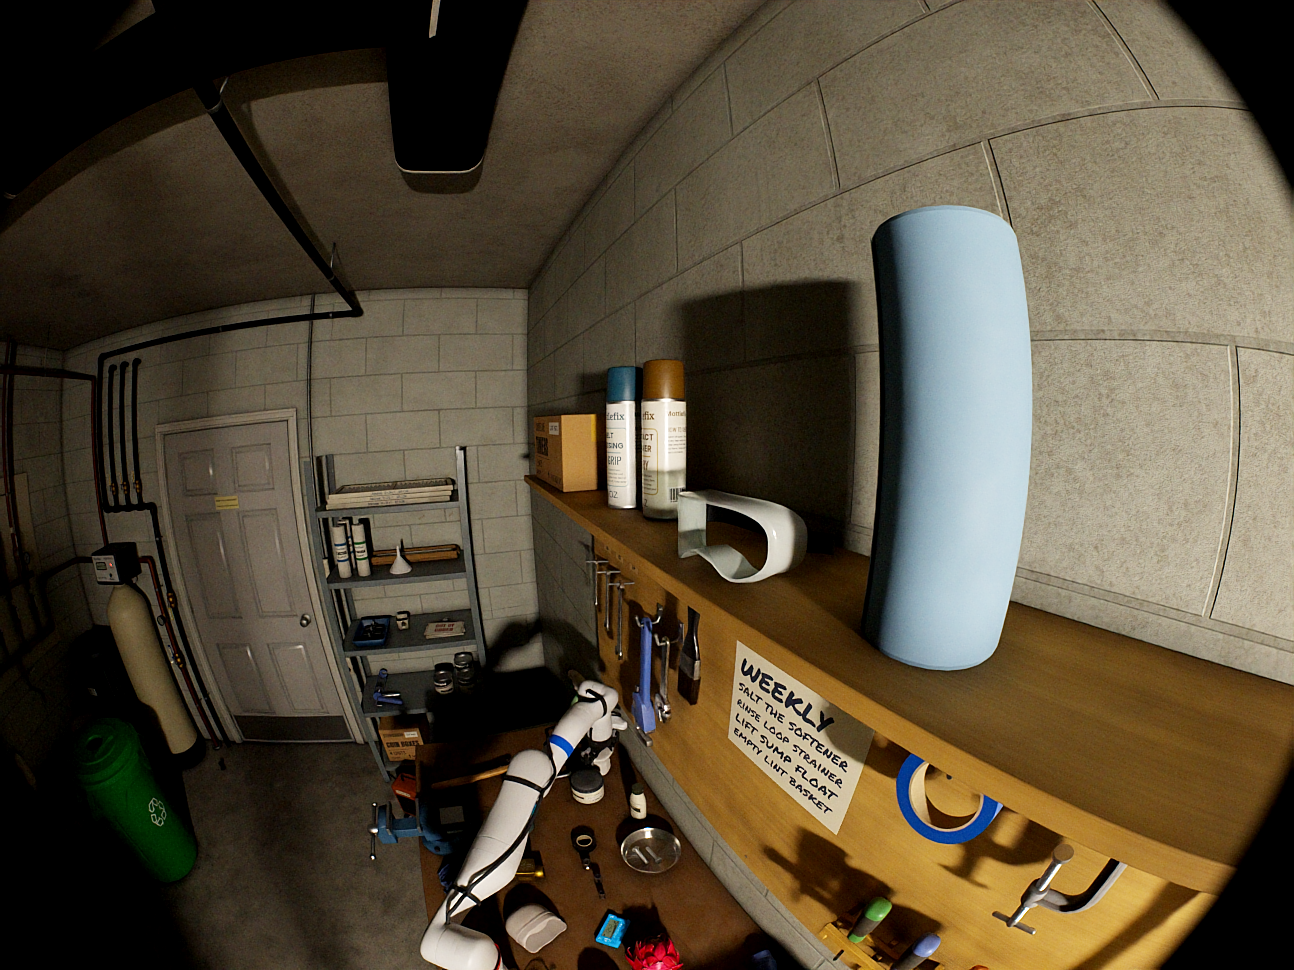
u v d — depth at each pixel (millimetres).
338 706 1974
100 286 598
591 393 1282
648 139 828
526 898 666
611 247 1072
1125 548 187
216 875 638
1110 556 200
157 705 1108
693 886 724
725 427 683
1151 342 152
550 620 2175
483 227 1374
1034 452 265
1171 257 113
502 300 2174
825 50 352
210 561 1572
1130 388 177
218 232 810
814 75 385
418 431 2079
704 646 742
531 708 2533
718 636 699
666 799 990
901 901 302
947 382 197
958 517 200
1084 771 94
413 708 1837
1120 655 159
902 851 327
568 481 882
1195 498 127
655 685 952
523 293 2217
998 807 207
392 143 749
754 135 520
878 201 368
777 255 529
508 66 572
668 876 760
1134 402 175
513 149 898
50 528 712
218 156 481
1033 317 248
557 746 845
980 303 178
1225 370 91
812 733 492
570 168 1032
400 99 528
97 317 774
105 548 1030
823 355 483
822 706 479
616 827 928
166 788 908
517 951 508
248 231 899
